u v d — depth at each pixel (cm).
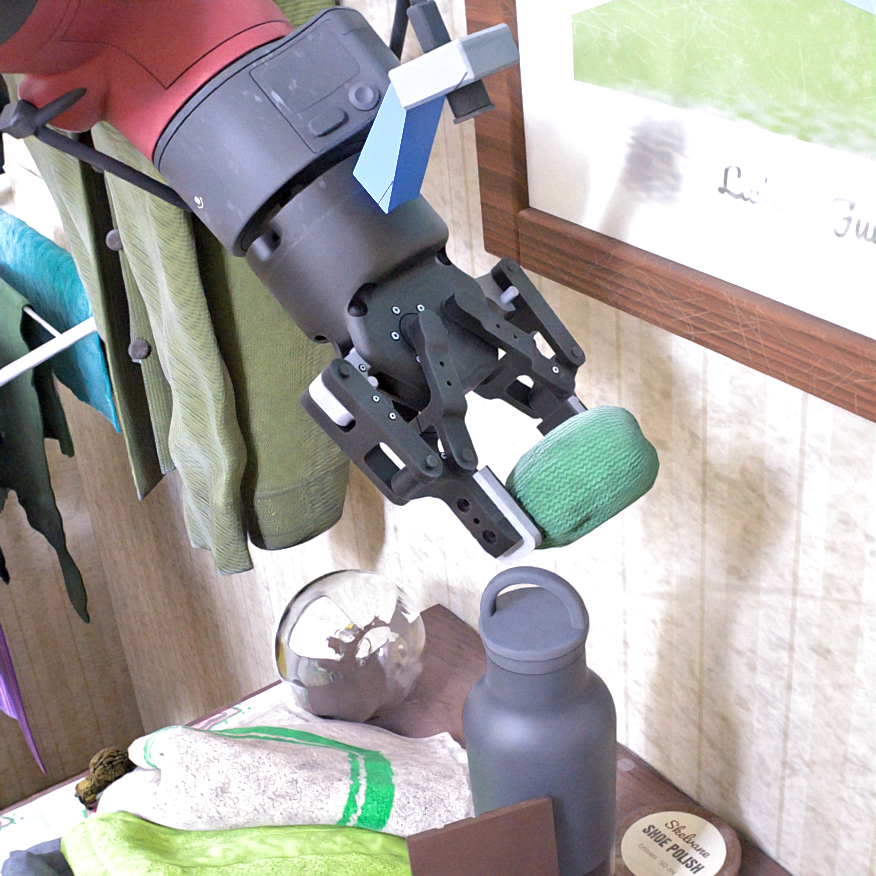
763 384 66.7
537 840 64.1
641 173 67.0
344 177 55.1
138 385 100.6
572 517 54.6
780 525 69.3
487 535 54.7
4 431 142.1
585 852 66.7
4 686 145.2
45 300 133.7
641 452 54.6
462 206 83.6
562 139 71.2
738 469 70.6
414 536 105.2
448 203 84.8
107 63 54.8
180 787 74.7
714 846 77.6
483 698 65.2
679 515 76.2
